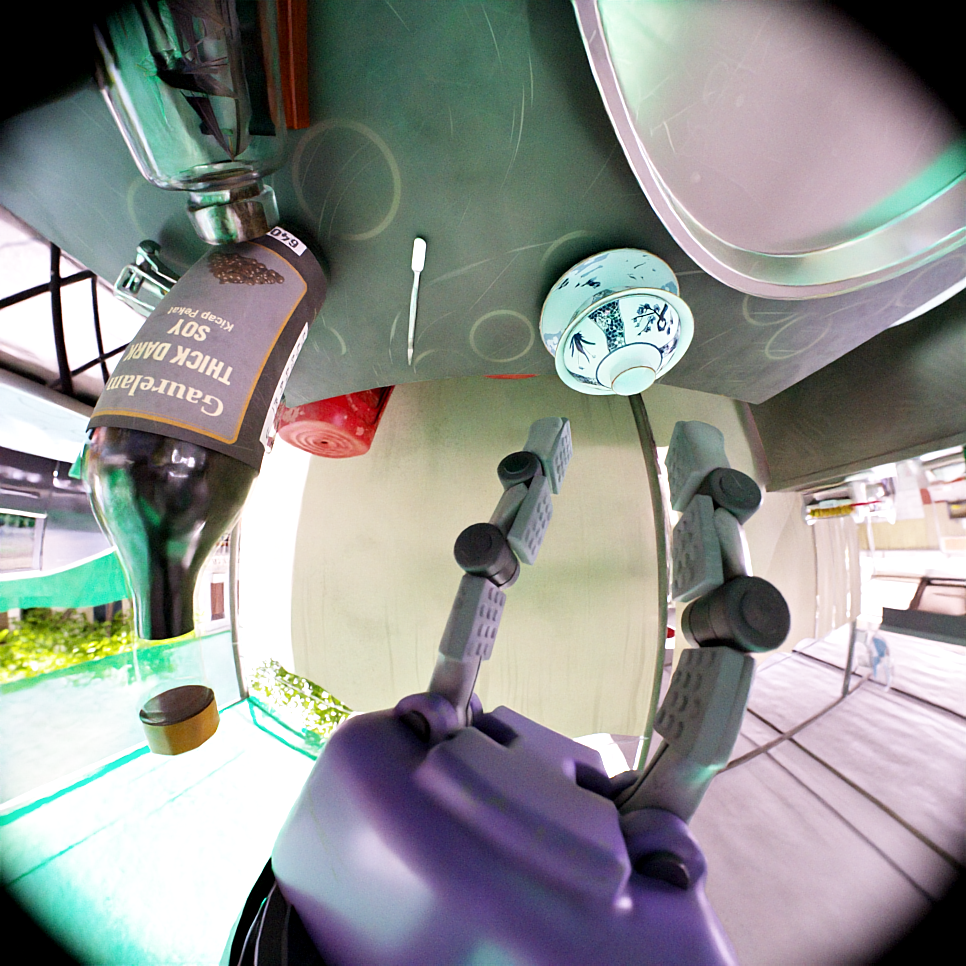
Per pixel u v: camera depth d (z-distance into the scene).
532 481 0.055
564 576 0.744
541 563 0.760
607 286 0.105
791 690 0.597
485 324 0.155
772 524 0.645
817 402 0.347
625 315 0.087
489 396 0.917
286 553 0.859
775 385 0.148
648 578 0.701
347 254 0.086
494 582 0.051
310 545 0.864
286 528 0.888
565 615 0.718
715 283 0.080
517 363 0.203
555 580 0.744
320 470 0.928
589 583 0.724
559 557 0.757
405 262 0.099
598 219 0.068
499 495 0.833
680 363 0.167
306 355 0.162
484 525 0.050
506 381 0.920
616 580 0.704
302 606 0.805
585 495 0.785
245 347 0.054
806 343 0.082
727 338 0.119
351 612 0.779
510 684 0.679
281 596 0.814
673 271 0.085
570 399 0.866
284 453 0.973
